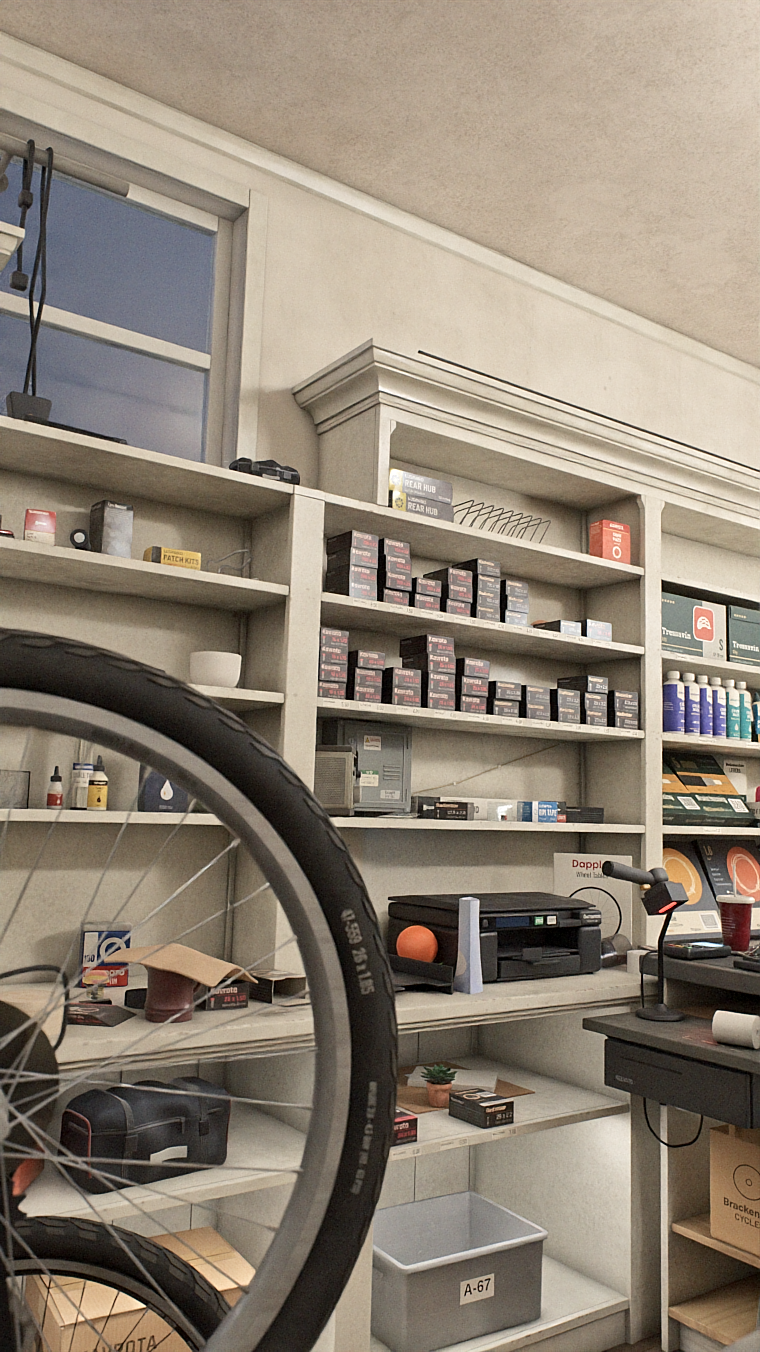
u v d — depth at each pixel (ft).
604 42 7.610
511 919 7.971
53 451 7.053
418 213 9.857
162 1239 6.847
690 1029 7.262
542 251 10.454
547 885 10.199
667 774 10.884
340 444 8.829
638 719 10.096
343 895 2.690
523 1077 8.714
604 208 9.683
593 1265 8.160
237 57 7.877
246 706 7.978
